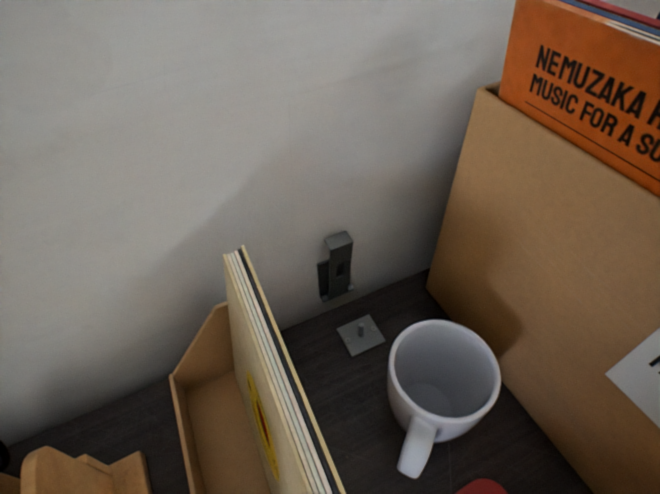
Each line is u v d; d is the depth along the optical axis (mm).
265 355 230
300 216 364
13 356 331
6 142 222
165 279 345
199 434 374
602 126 217
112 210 278
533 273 303
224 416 384
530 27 229
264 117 280
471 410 338
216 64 241
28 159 232
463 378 358
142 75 228
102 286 321
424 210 442
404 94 319
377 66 290
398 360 348
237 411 386
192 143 270
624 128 206
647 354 240
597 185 230
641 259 222
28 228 261
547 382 334
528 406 371
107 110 233
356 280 482
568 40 211
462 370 355
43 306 309
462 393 362
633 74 190
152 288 346
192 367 377
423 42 293
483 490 333
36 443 378
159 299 359
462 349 341
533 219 283
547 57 228
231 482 346
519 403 383
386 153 356
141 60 223
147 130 251
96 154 247
